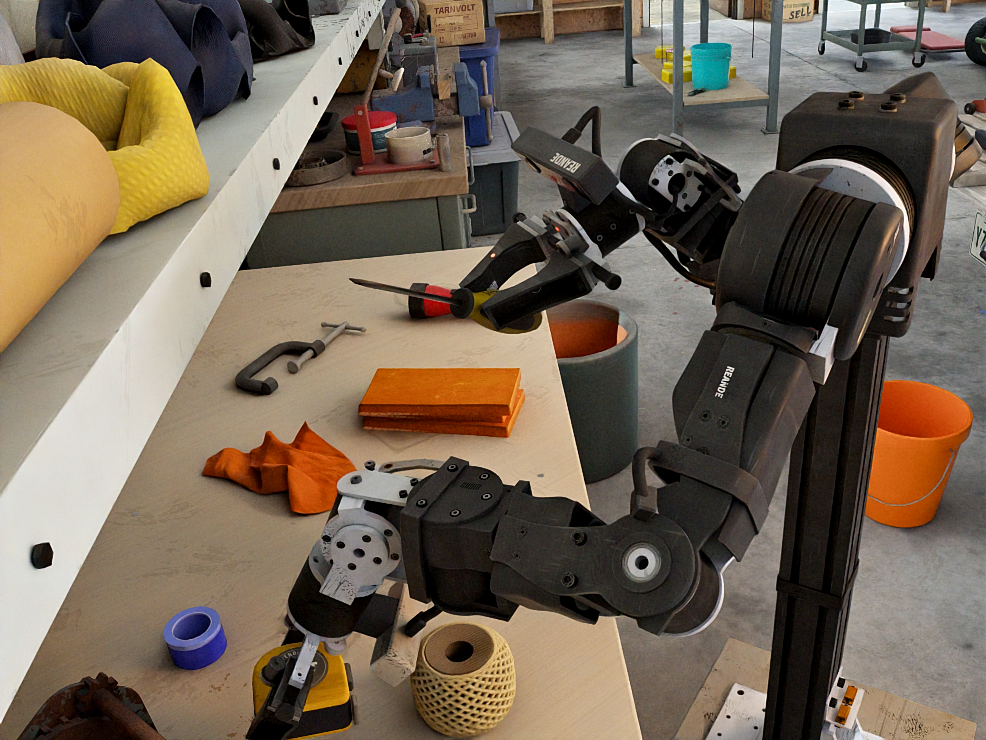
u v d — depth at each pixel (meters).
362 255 1.843
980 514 2.115
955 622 1.827
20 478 0.376
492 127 4.140
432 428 1.177
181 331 0.596
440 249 1.846
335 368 1.361
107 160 0.570
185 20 0.887
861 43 6.339
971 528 2.075
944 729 1.063
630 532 0.510
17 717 0.807
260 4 1.259
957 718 1.075
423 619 0.653
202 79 0.904
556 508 0.541
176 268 0.598
